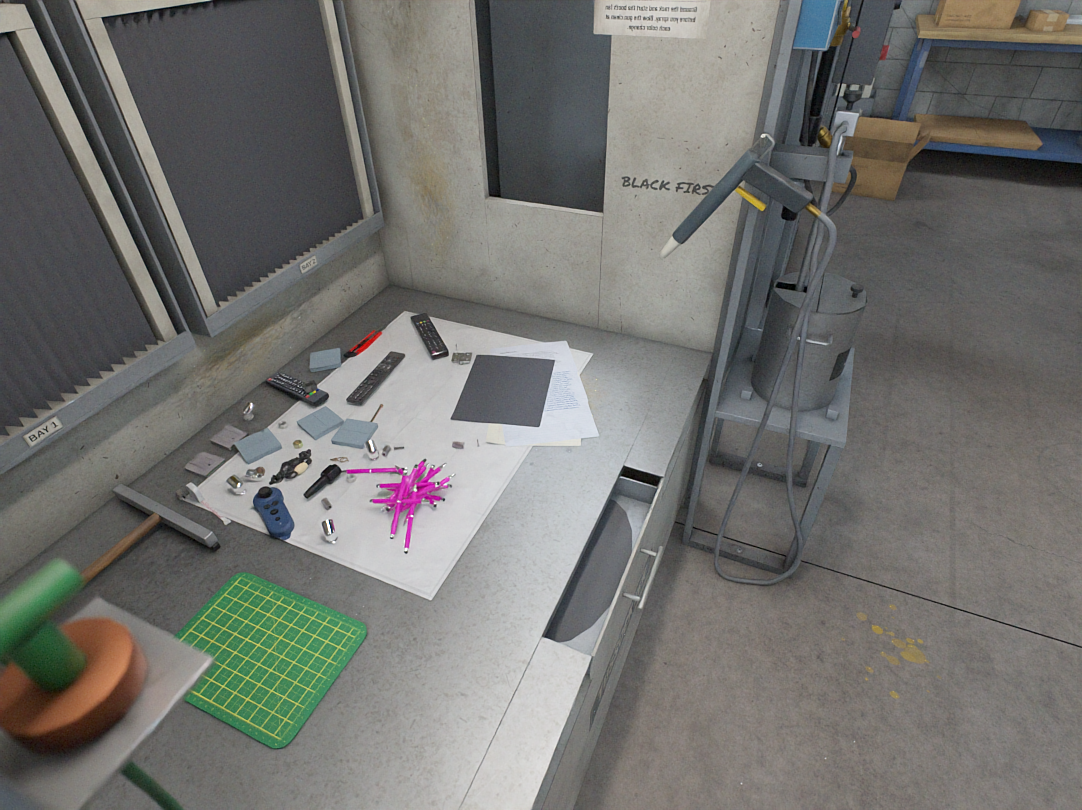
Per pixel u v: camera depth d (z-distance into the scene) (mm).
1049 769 1414
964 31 3817
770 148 1128
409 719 927
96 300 1138
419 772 869
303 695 956
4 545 1125
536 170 2470
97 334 1159
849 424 2353
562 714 927
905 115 4191
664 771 1429
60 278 1058
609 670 1254
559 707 935
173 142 1192
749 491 2098
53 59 975
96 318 1135
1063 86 4327
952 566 1846
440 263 1867
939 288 3148
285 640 1029
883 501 2050
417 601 1084
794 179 1455
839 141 1264
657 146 1403
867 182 4075
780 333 1485
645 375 1587
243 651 1015
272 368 1624
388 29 1502
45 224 1021
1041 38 3668
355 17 1519
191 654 281
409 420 1466
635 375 1588
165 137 1163
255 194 1394
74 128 1014
